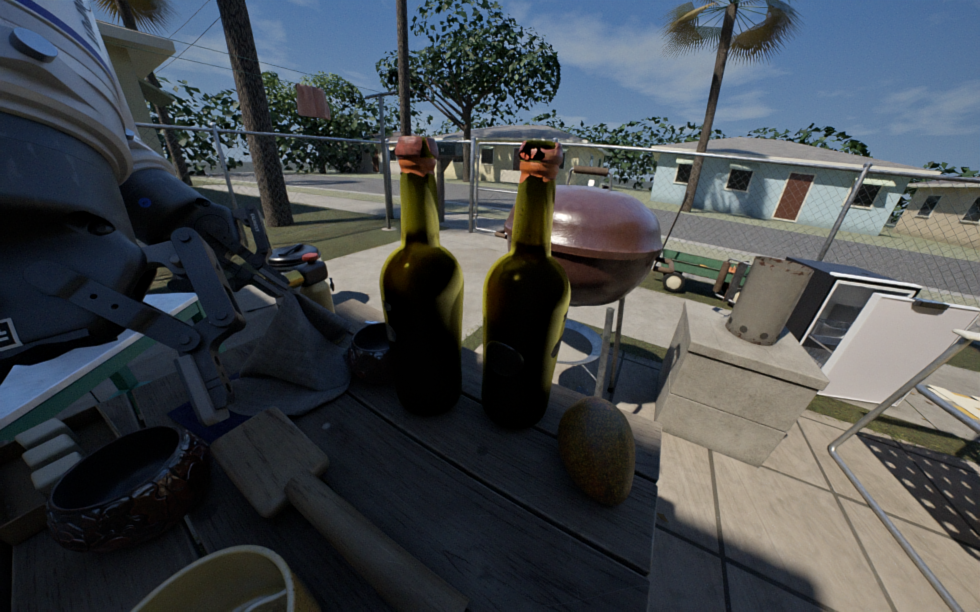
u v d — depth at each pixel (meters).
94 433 0.247
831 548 0.672
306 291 0.384
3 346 0.093
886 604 0.562
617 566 0.195
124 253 0.119
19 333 0.096
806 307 1.364
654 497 0.245
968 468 0.887
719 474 0.882
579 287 0.714
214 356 0.138
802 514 0.756
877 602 0.566
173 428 0.207
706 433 0.959
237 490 0.222
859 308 1.398
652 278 2.713
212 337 0.134
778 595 0.587
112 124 0.129
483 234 3.880
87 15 0.133
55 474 0.185
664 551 0.679
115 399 0.291
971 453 0.948
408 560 0.170
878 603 0.564
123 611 0.148
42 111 0.104
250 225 0.294
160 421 0.273
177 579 0.124
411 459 0.269
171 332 0.122
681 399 0.966
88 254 0.112
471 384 0.376
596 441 0.228
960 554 0.646
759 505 0.785
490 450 0.287
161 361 1.185
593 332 1.084
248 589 0.155
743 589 0.600
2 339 0.093
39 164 0.099
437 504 0.232
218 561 0.136
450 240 3.490
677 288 2.371
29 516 0.170
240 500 0.215
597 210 0.652
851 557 0.651
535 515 0.238
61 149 0.108
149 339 0.588
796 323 1.415
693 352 0.893
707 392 0.910
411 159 0.218
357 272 2.371
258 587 0.158
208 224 0.268
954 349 0.707
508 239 0.834
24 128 0.098
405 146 0.213
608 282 0.695
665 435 1.032
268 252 0.308
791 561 0.649
